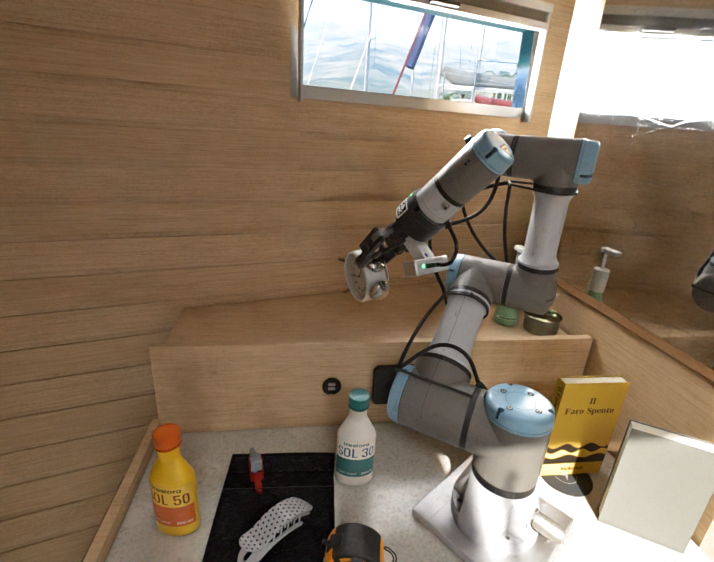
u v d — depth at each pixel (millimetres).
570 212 872
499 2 943
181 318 842
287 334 808
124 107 749
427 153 1022
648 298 677
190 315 857
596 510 644
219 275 900
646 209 682
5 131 693
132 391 886
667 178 644
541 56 1031
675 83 631
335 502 627
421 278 1123
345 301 979
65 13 683
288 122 870
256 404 748
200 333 789
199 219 852
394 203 1025
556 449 684
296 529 577
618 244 741
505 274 671
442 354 602
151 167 792
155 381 700
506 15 954
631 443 571
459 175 561
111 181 772
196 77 781
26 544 851
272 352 714
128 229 805
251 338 784
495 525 546
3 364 780
